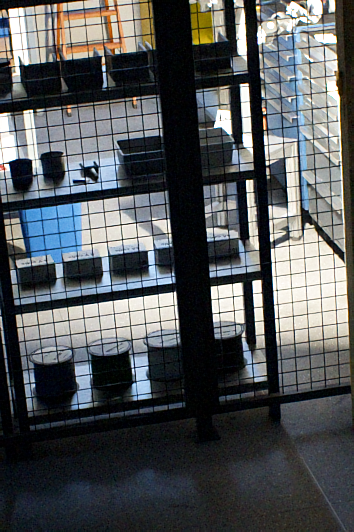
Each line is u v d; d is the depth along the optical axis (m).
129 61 4.889
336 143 6.192
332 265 6.668
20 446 5.256
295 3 6.686
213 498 4.805
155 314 6.296
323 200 6.660
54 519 4.761
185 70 4.772
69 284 5.124
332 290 6.390
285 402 5.218
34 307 4.999
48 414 5.133
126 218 7.511
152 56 4.754
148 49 4.994
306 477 4.885
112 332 6.151
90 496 4.882
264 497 4.785
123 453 5.145
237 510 4.722
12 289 4.962
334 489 4.797
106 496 4.873
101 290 5.047
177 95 4.785
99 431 5.124
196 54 4.923
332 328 6.009
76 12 10.068
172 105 4.792
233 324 5.107
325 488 4.808
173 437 5.227
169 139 4.836
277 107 7.127
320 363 5.705
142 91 4.829
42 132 9.191
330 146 6.413
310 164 6.799
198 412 5.159
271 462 5.000
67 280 5.162
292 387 5.528
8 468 5.109
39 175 5.116
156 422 5.152
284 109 7.046
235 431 5.232
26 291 5.095
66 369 5.238
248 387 5.238
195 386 5.126
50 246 6.634
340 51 4.697
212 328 5.077
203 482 4.909
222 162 5.070
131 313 6.328
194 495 4.833
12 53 6.630
